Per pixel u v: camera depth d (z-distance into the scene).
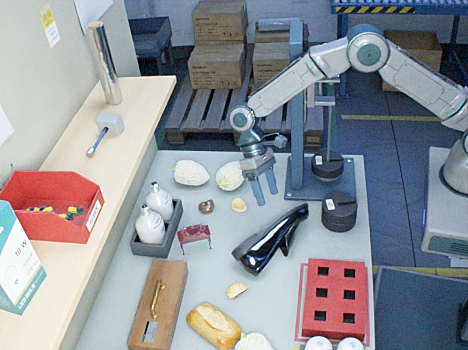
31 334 0.673
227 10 3.271
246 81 3.313
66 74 1.094
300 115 1.272
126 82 1.222
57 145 1.052
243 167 1.213
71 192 0.876
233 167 1.484
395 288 1.701
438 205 1.113
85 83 1.188
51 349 0.649
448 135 2.682
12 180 0.866
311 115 2.864
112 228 1.379
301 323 1.106
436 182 1.174
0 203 0.655
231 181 1.469
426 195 1.176
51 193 0.891
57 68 1.053
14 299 0.683
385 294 1.692
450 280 1.665
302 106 1.252
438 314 1.570
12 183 0.866
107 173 0.940
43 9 0.982
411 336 1.533
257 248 1.231
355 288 1.106
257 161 1.198
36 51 0.968
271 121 2.890
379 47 0.992
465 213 1.073
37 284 0.735
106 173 0.941
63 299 0.716
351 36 1.027
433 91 1.019
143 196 1.577
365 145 2.763
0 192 0.870
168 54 4.087
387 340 1.545
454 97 1.009
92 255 0.778
